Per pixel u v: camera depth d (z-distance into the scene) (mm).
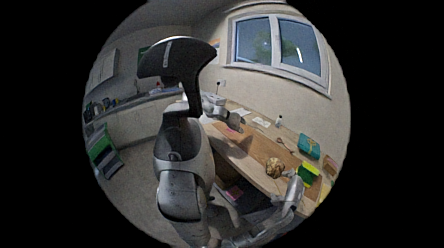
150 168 1086
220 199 853
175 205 78
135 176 842
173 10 572
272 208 254
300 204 118
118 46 554
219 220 573
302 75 462
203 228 66
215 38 1057
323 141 342
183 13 770
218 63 1184
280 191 232
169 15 700
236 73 999
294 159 369
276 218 67
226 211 693
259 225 75
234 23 770
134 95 1420
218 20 852
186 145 164
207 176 155
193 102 130
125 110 1044
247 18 599
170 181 108
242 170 361
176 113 151
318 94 353
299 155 386
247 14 534
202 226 67
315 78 357
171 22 1012
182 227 55
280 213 74
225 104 1027
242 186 920
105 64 421
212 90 1468
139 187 713
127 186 598
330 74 178
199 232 55
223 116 404
